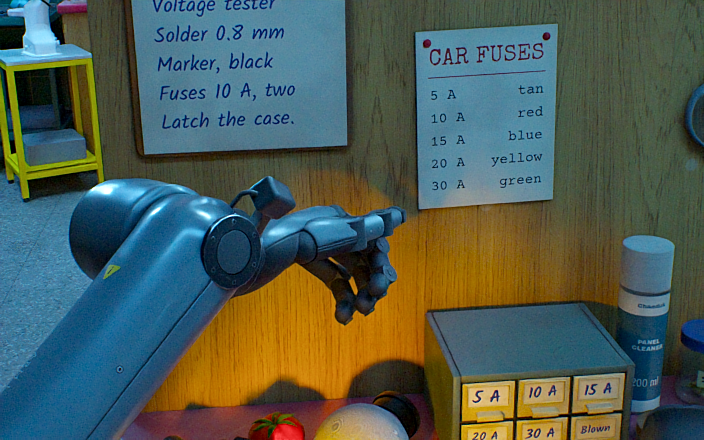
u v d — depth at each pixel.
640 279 1.025
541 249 1.089
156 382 0.544
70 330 0.529
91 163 4.738
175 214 0.564
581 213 1.081
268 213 0.603
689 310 1.135
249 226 0.575
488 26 1.003
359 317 1.090
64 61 4.519
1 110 4.775
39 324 3.321
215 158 1.014
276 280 1.064
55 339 0.529
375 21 0.988
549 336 1.021
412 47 1.001
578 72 1.029
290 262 0.700
